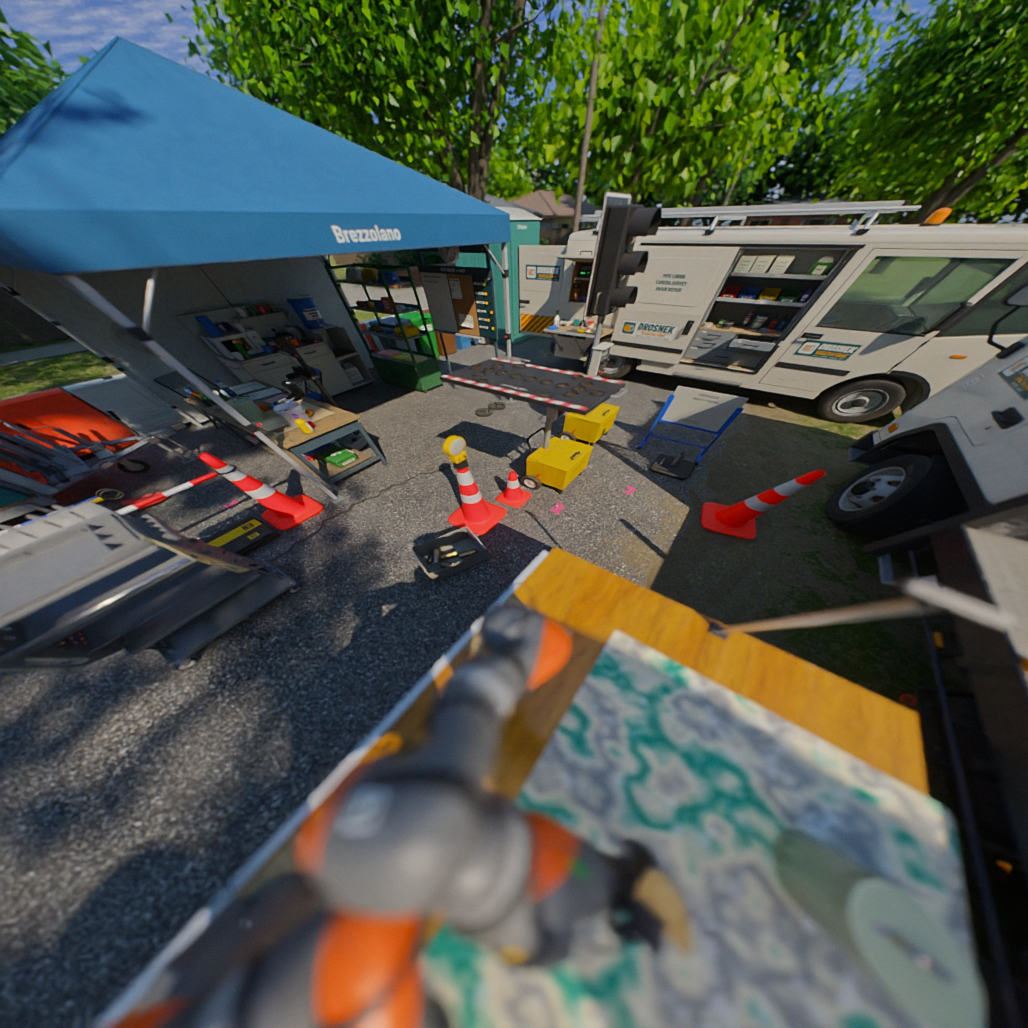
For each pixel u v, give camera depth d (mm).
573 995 548
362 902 260
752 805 720
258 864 669
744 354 3504
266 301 3489
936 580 1293
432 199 2004
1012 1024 561
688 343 3642
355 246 1689
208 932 561
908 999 451
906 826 693
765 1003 540
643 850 542
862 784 748
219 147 1476
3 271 2243
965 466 1484
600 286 1979
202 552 1475
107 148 1191
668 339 3647
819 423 3531
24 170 1011
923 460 1881
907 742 808
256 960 390
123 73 1417
